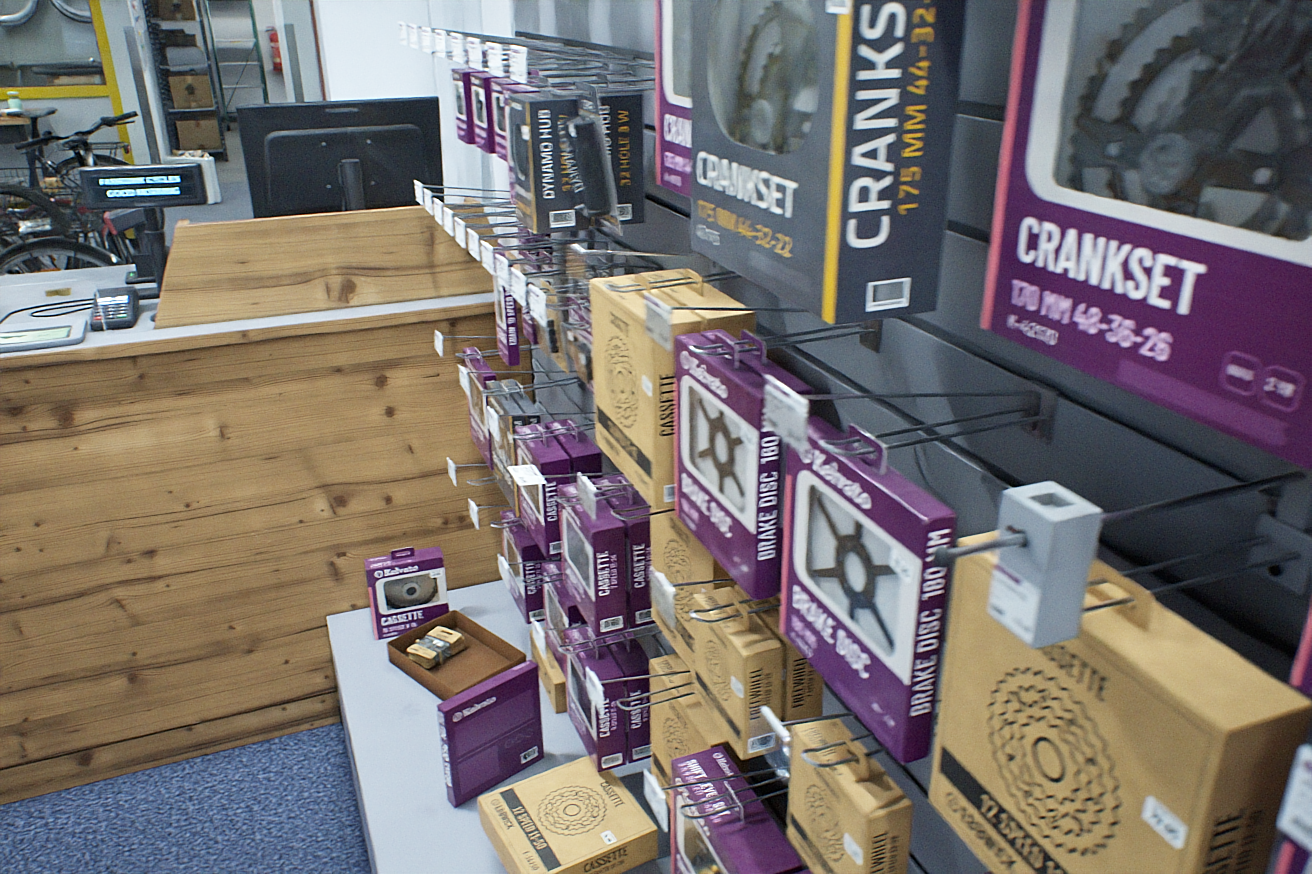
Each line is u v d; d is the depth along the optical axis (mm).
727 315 1189
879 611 834
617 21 1625
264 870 2224
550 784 1812
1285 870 513
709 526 1121
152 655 2400
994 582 609
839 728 963
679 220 1522
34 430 2133
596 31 1718
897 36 707
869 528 813
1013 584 593
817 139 753
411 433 2430
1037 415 878
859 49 700
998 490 944
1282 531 667
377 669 2321
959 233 957
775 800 1535
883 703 837
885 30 702
